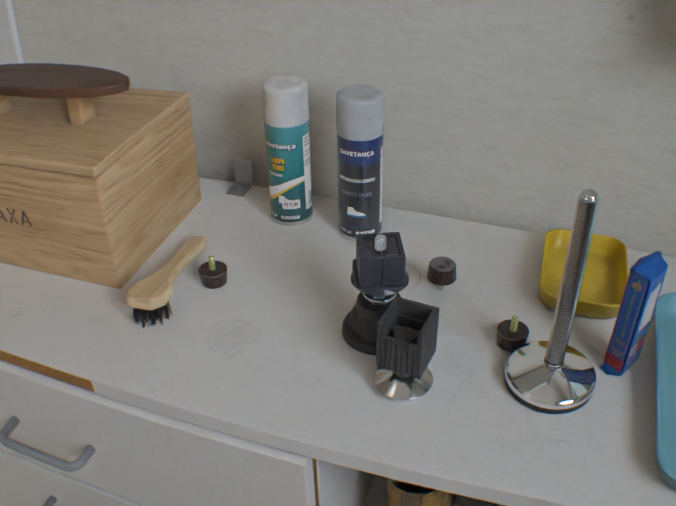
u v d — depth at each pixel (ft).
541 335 2.111
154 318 2.133
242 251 2.503
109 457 2.150
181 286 2.336
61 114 2.421
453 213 2.738
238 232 2.606
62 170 2.103
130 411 1.962
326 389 1.942
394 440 1.786
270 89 2.354
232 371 2.002
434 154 2.626
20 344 2.088
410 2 2.333
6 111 2.464
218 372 1.998
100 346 2.087
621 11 2.111
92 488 2.336
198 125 2.908
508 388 1.912
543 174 2.520
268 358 2.047
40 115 2.423
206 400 1.906
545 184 2.539
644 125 2.289
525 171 2.539
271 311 2.226
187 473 2.032
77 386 2.013
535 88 2.355
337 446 1.772
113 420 2.011
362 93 2.297
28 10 2.865
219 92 2.786
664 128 2.269
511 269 2.396
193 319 2.195
